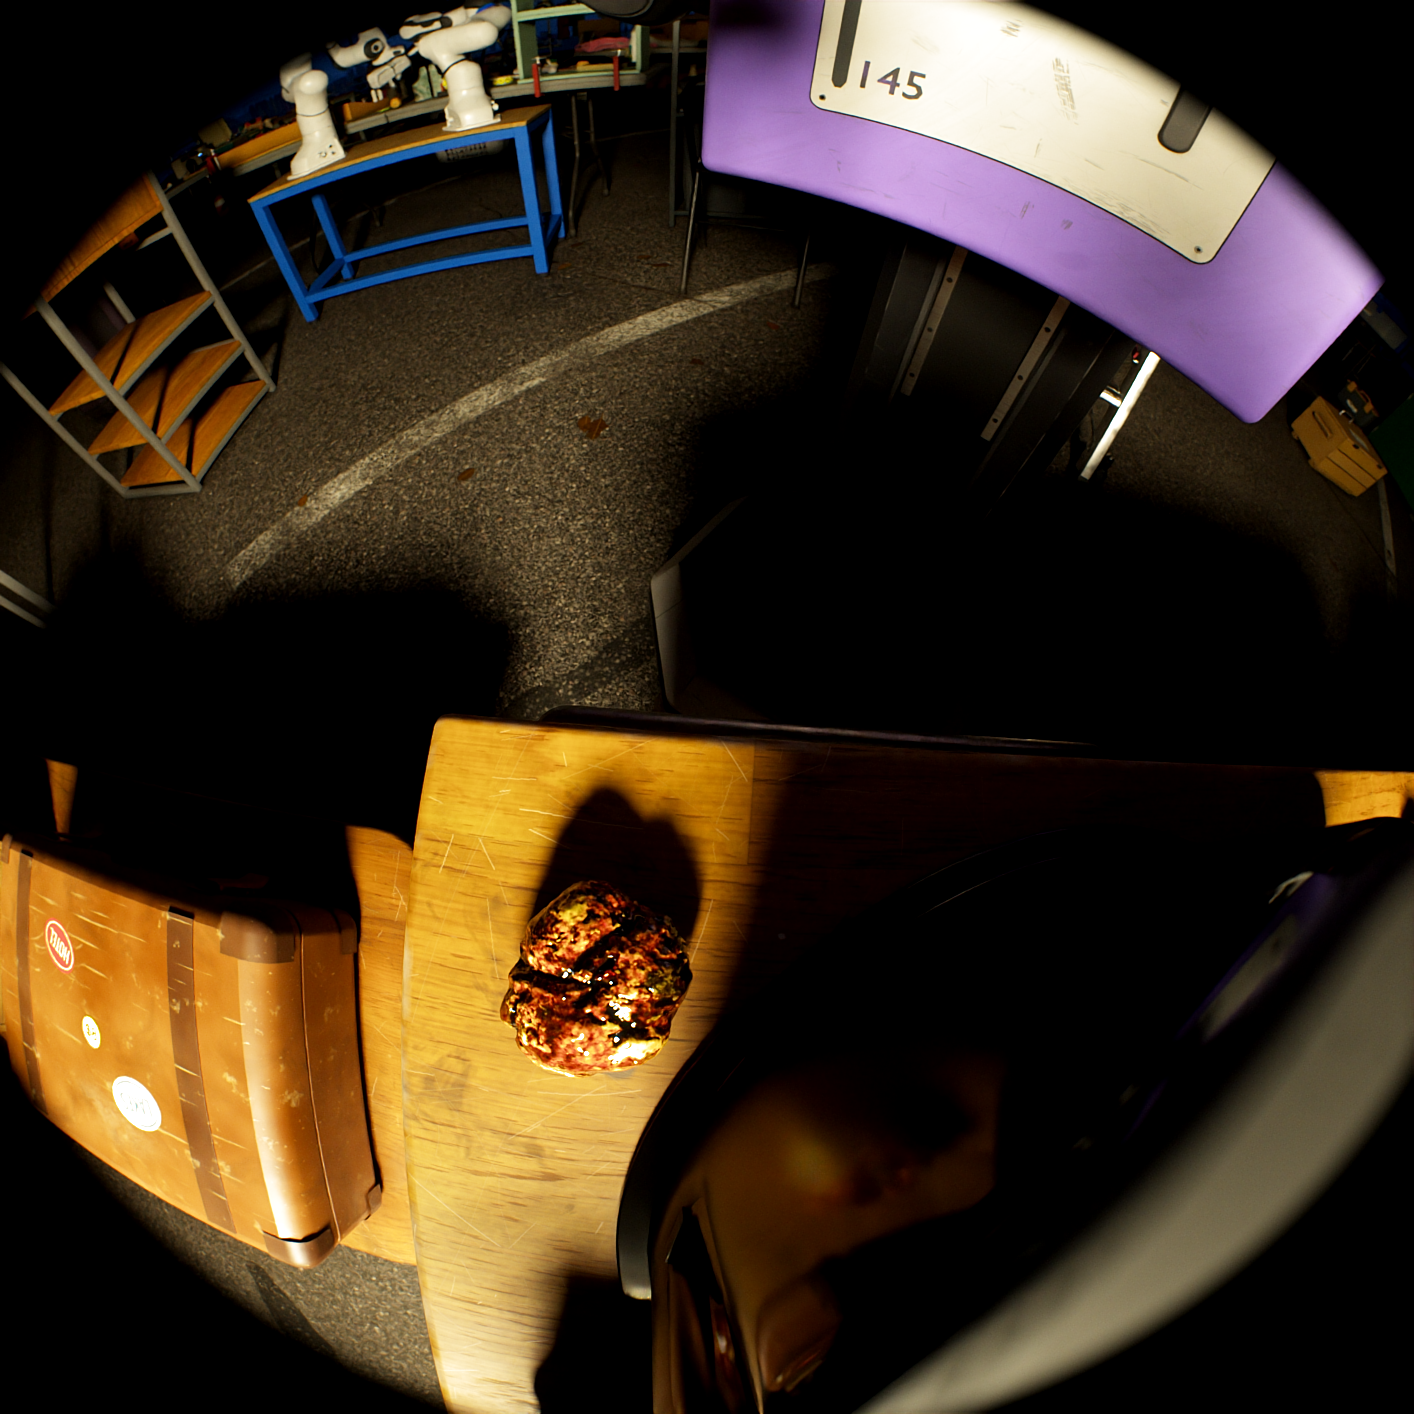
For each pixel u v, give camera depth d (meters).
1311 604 1.206
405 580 1.027
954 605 0.774
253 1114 0.220
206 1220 0.170
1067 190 0.132
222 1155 0.199
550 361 1.276
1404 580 1.405
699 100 0.774
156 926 0.257
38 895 0.240
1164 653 1.070
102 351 0.763
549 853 0.159
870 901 0.159
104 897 0.255
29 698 0.860
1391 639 1.227
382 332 1.356
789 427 1.210
